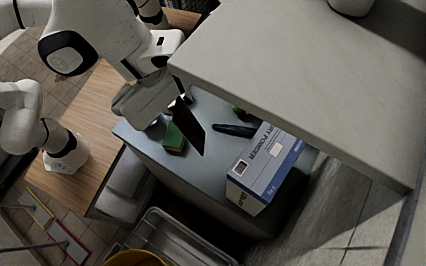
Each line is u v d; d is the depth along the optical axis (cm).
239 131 76.0
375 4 26.4
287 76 22.2
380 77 21.5
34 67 228.3
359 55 22.8
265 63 23.0
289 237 50.4
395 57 22.5
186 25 126.5
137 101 43.9
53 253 148.4
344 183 35.2
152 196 162.3
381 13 25.6
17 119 62.2
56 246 150.5
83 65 35.6
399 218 16.7
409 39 23.6
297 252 38.9
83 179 92.9
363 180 28.6
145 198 147.1
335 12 25.9
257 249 84.8
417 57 22.4
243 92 21.7
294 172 71.1
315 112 20.3
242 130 75.6
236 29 25.4
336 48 23.4
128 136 80.7
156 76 43.9
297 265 34.9
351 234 23.9
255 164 47.5
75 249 147.2
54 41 32.3
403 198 17.8
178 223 102.5
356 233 22.9
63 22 31.0
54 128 77.4
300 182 69.7
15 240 140.1
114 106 43.3
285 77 22.1
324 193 43.3
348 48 23.3
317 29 24.7
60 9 29.3
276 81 22.0
